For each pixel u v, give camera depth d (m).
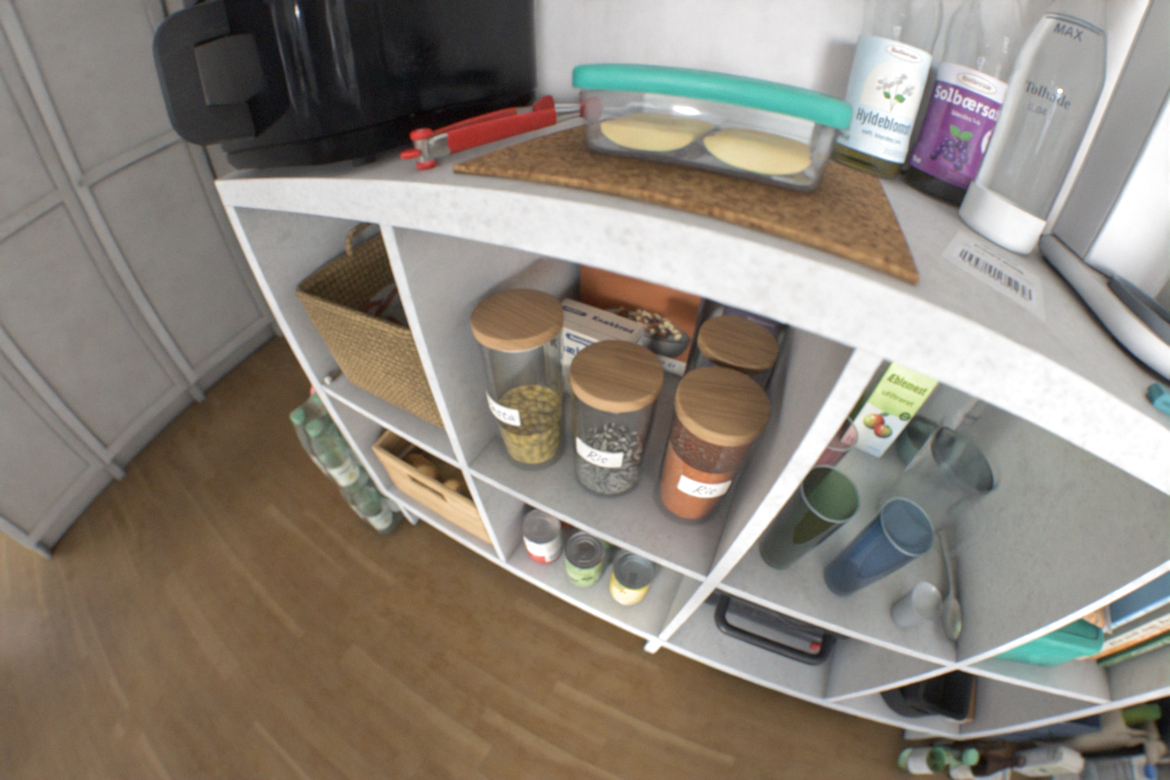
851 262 0.174
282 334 1.672
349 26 0.202
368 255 0.612
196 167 1.012
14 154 0.415
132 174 0.803
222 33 0.195
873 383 0.501
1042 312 0.163
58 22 0.351
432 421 0.577
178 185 0.980
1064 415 0.136
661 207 0.208
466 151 0.311
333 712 0.696
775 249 0.177
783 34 0.340
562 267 0.586
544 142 0.303
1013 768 0.483
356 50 0.217
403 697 0.746
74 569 0.764
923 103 0.312
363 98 0.245
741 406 0.374
